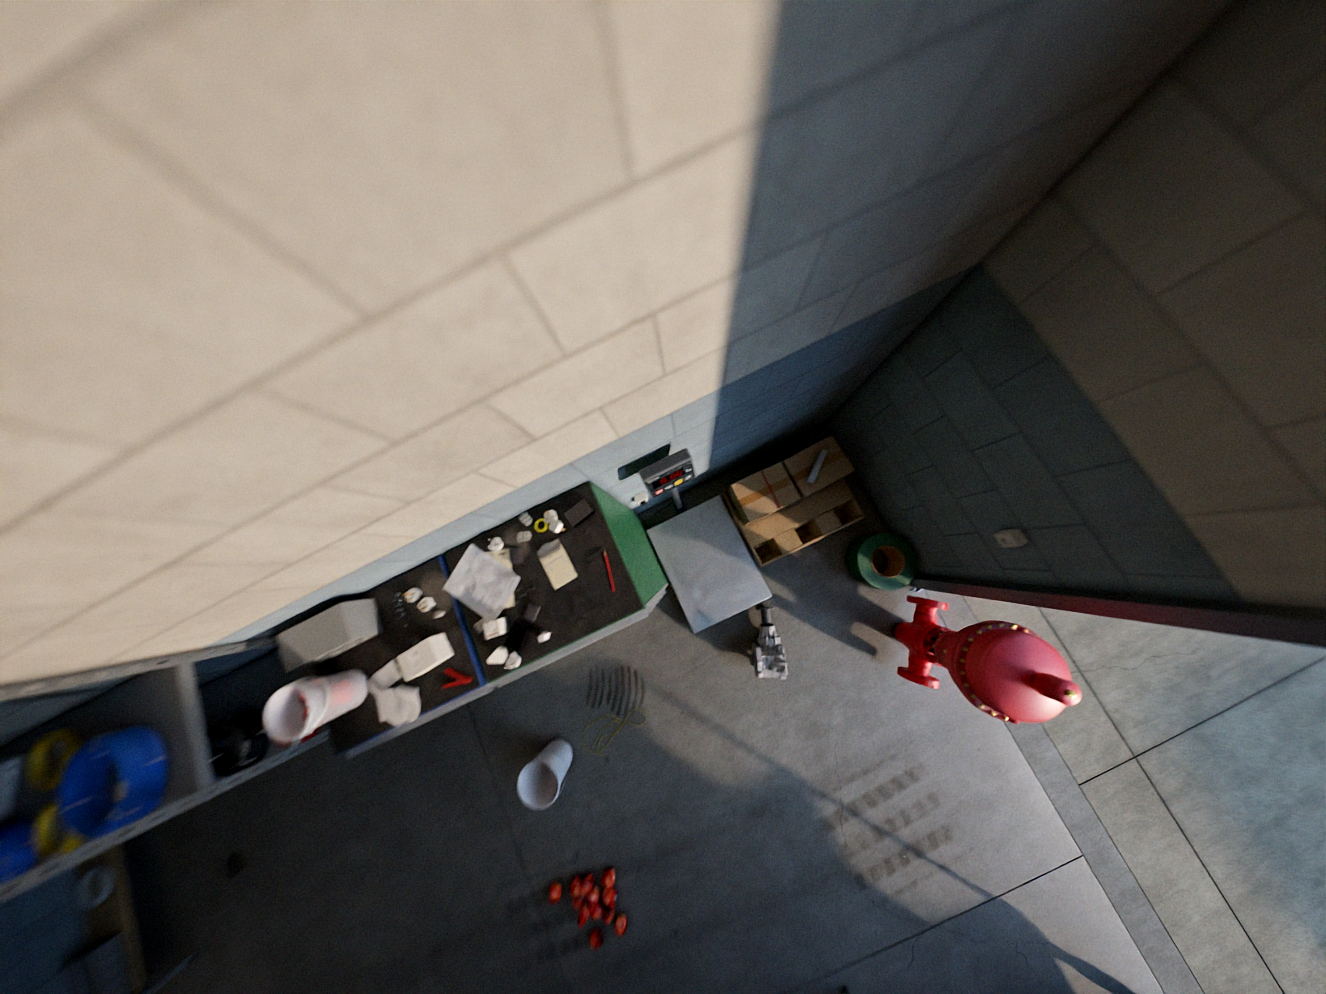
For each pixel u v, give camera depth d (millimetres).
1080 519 1006
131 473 392
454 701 1111
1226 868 1588
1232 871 1584
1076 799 1696
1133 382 770
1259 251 552
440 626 1122
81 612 573
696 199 411
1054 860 1662
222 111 205
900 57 360
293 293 311
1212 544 763
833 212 530
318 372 392
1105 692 1761
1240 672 1717
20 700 737
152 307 271
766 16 283
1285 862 1568
